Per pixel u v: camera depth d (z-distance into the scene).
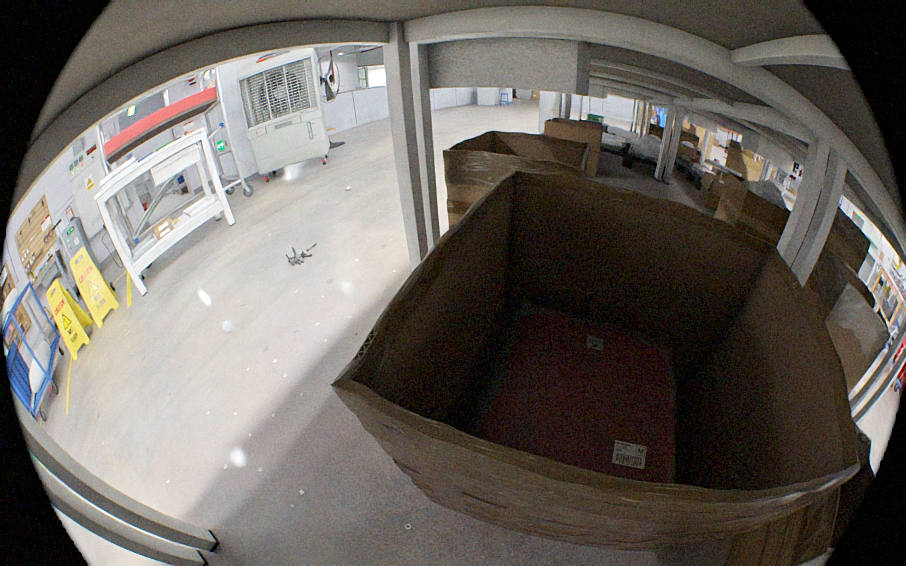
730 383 0.379
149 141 3.472
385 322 0.205
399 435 0.175
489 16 0.392
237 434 0.606
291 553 0.386
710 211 1.732
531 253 0.574
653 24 0.256
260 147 2.264
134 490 0.323
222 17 0.144
